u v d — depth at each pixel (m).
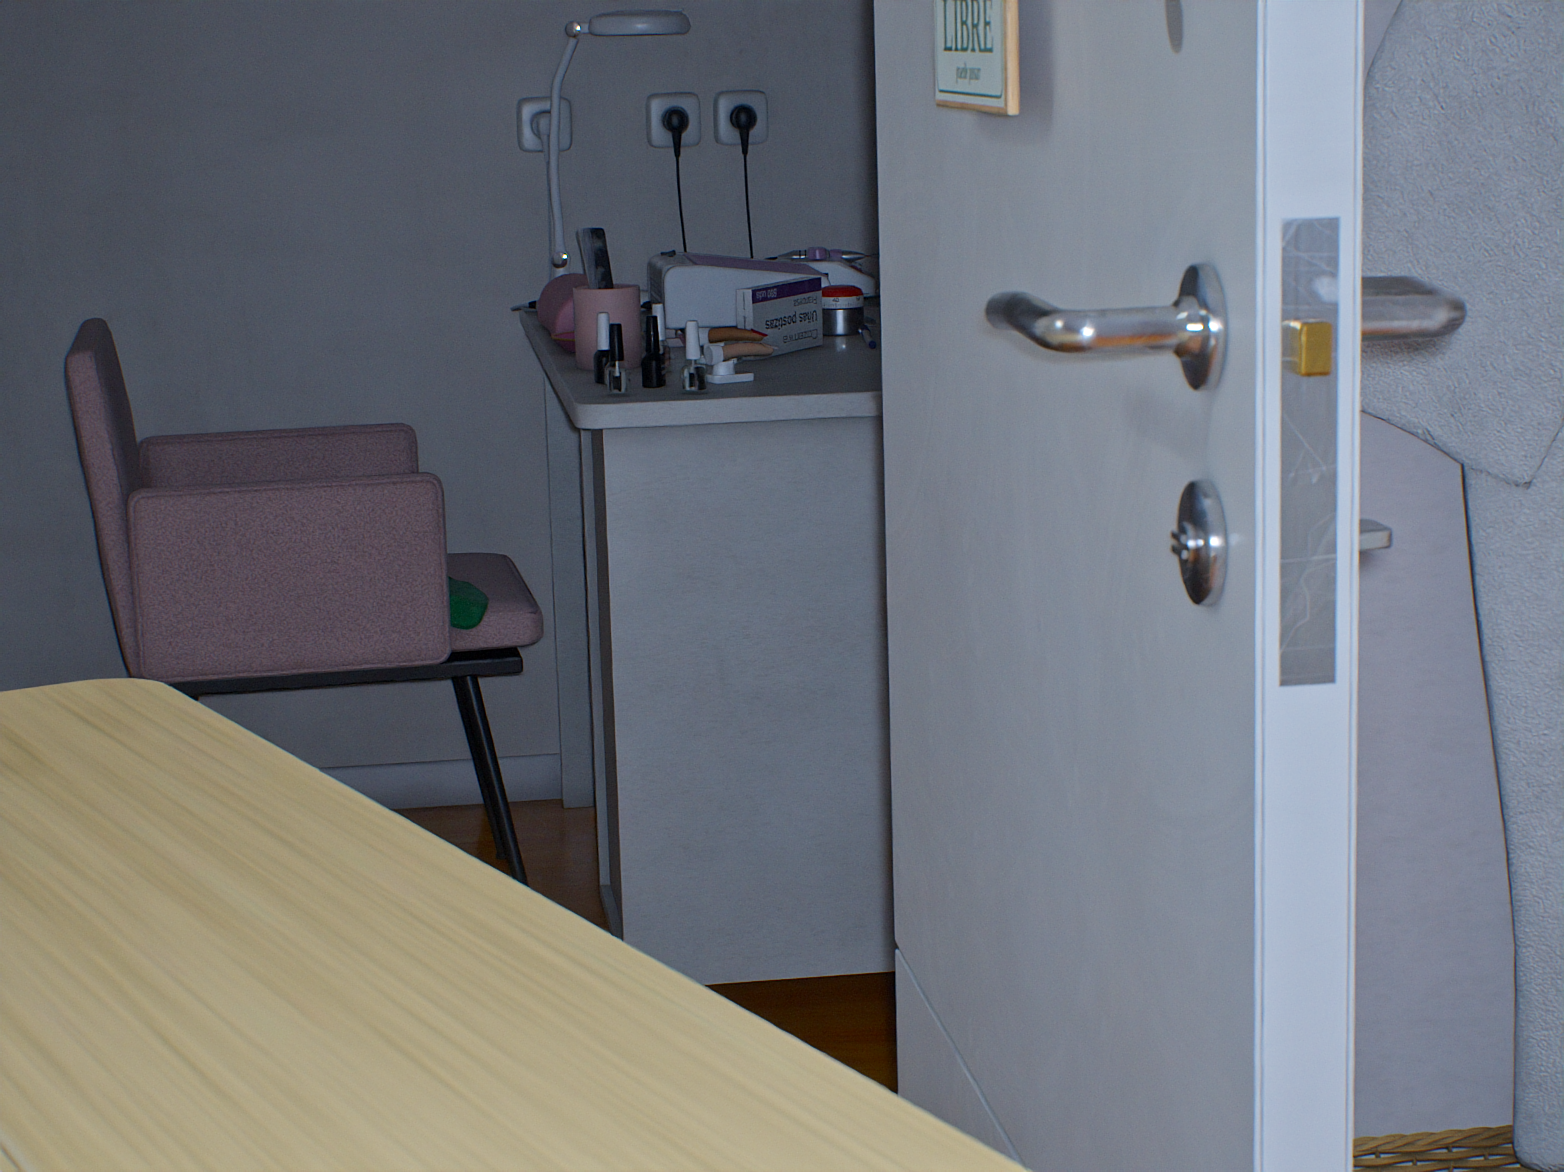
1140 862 1.294
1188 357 1.135
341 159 4.281
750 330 3.494
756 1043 0.883
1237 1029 1.155
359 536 3.559
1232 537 1.124
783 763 3.292
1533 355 1.859
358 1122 0.829
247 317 4.306
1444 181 1.880
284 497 3.537
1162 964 1.266
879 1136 0.807
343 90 4.263
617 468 3.204
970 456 1.623
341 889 1.054
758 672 3.269
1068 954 1.447
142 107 4.230
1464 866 2.025
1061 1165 1.490
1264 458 1.088
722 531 3.233
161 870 1.085
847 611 3.269
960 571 1.670
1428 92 1.875
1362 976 2.030
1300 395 1.085
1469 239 1.876
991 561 1.582
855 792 3.310
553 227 4.156
